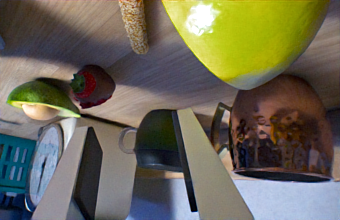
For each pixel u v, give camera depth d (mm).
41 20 248
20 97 347
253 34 103
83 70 317
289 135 246
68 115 436
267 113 260
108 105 458
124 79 349
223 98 367
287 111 254
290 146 243
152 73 322
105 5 217
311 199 366
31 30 266
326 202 350
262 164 251
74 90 312
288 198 390
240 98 292
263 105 265
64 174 90
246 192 447
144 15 222
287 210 387
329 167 247
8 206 1186
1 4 232
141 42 239
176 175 569
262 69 115
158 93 379
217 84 328
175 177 571
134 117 506
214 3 102
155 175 627
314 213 358
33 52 309
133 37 227
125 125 571
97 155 108
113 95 409
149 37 252
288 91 264
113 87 321
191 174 78
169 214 581
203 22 106
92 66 318
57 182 88
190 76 317
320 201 356
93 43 274
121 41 264
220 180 74
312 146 242
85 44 278
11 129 778
